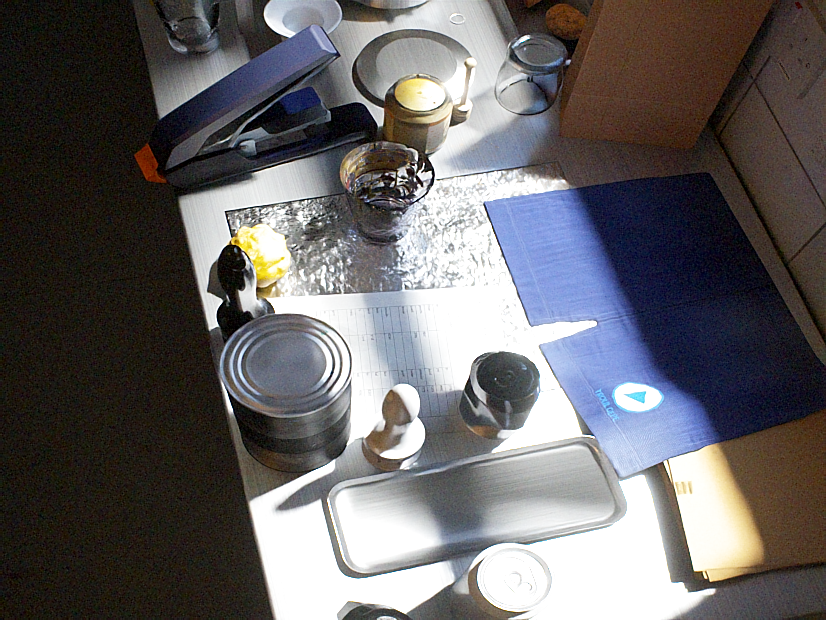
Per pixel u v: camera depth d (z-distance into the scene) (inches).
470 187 44.76
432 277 42.55
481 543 37.44
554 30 48.31
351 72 47.39
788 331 42.21
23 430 74.58
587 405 39.98
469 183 44.86
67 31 92.17
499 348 41.17
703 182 45.48
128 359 77.64
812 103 39.80
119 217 83.42
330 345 32.36
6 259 81.04
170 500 72.78
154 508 72.45
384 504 37.91
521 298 42.21
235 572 70.69
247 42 47.88
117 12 93.53
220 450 74.71
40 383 76.35
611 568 37.32
